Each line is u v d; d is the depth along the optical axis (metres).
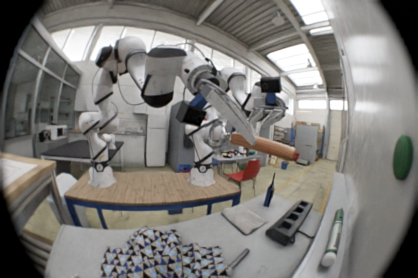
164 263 0.197
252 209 0.567
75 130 1.948
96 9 1.436
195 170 0.757
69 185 0.563
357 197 0.095
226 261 0.268
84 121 0.385
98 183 0.456
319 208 1.536
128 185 0.583
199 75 0.265
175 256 0.221
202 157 0.735
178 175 0.871
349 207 0.121
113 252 0.193
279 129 7.953
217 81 0.270
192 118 0.298
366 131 0.105
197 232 0.393
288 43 4.329
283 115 0.330
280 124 7.977
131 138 2.892
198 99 0.280
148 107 3.543
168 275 0.185
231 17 3.608
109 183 0.516
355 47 0.080
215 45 4.428
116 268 0.147
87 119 0.397
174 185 0.704
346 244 0.057
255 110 0.348
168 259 0.206
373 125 0.070
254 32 4.310
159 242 0.284
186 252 0.283
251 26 3.877
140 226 1.129
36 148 0.541
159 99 0.319
